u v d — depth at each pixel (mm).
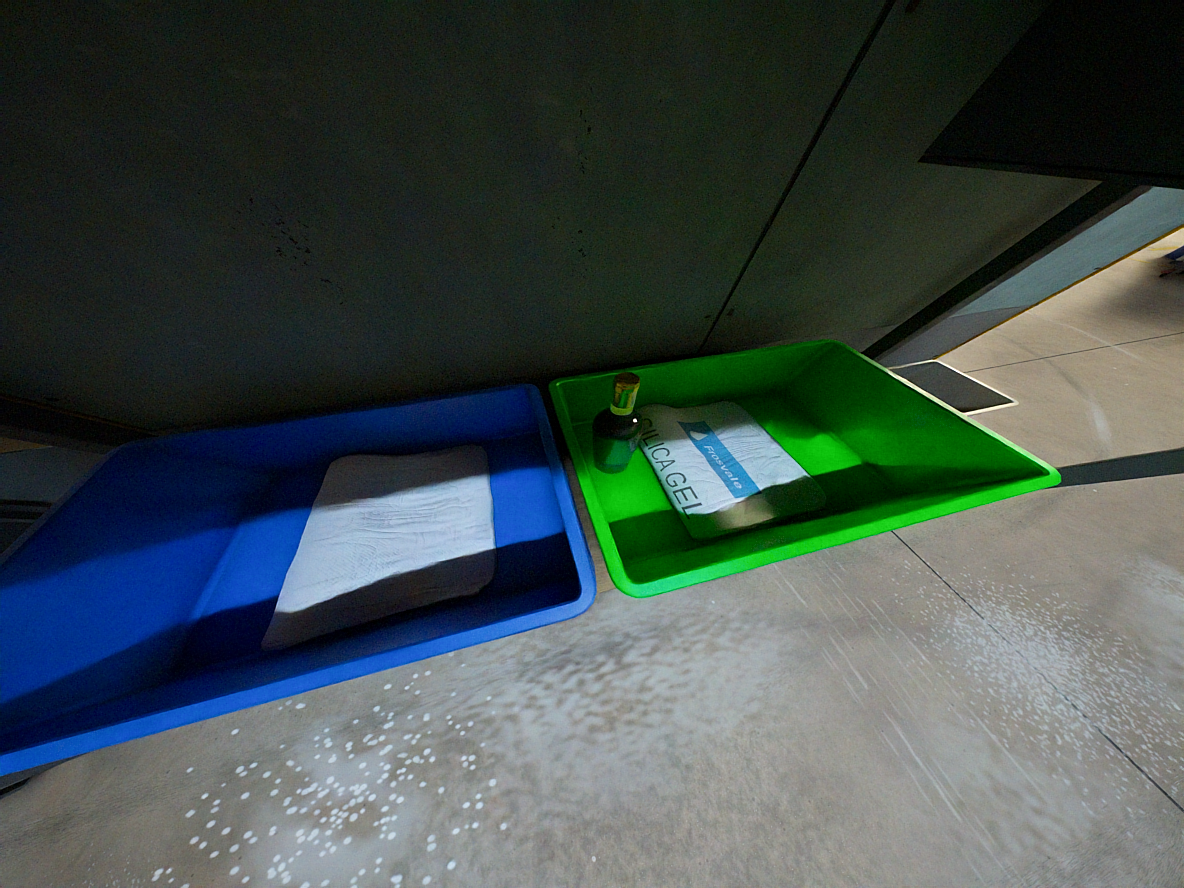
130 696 269
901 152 274
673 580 240
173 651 327
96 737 181
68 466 435
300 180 201
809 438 541
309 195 209
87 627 281
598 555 415
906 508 302
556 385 415
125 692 287
